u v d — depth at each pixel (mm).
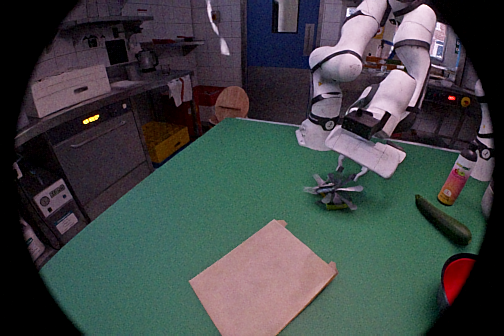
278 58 2758
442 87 1813
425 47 532
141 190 646
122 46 1910
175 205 592
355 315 347
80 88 1131
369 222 537
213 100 2662
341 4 2155
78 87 1106
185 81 1825
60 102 1026
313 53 785
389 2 606
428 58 549
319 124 825
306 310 360
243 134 1004
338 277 413
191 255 457
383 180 694
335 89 781
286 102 3031
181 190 648
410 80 488
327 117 804
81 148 1146
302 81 2807
